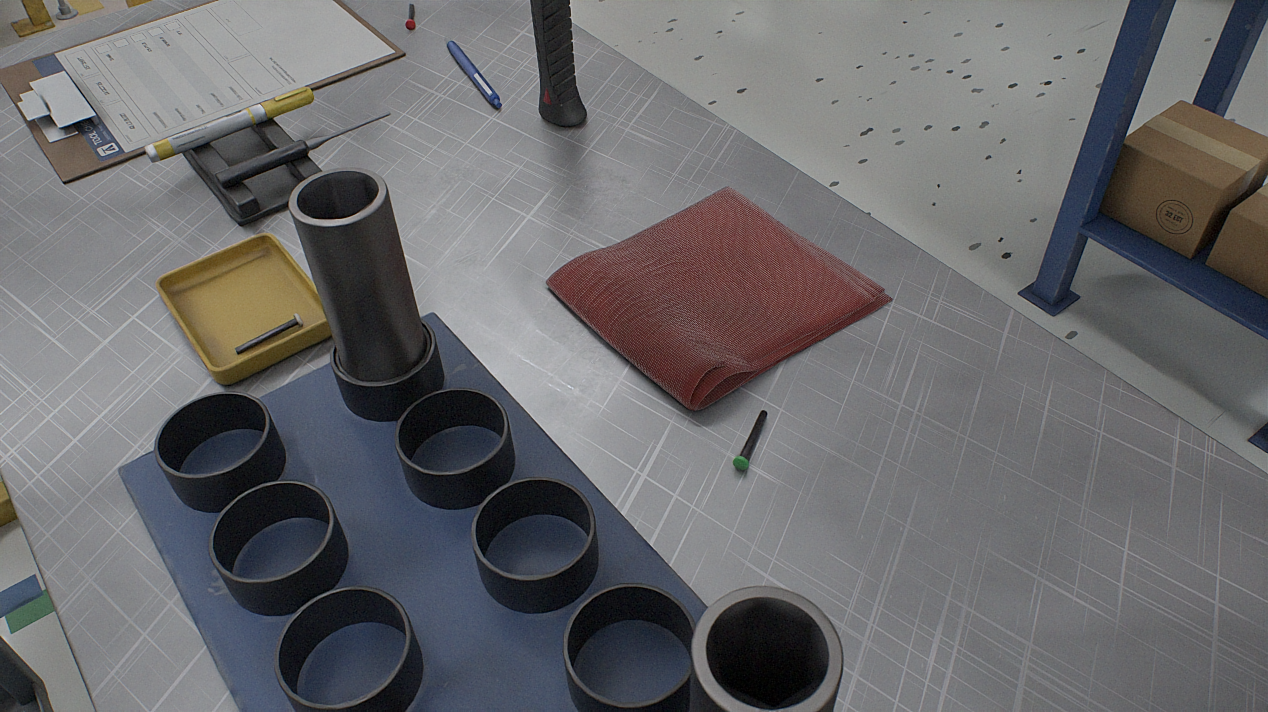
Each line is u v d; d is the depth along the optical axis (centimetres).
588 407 65.3
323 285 56.7
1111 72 165.6
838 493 59.9
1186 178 170.7
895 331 69.1
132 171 85.3
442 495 57.6
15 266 77.1
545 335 70.0
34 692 129.2
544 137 86.8
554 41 82.4
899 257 74.5
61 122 88.6
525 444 61.8
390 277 57.2
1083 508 58.6
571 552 56.3
